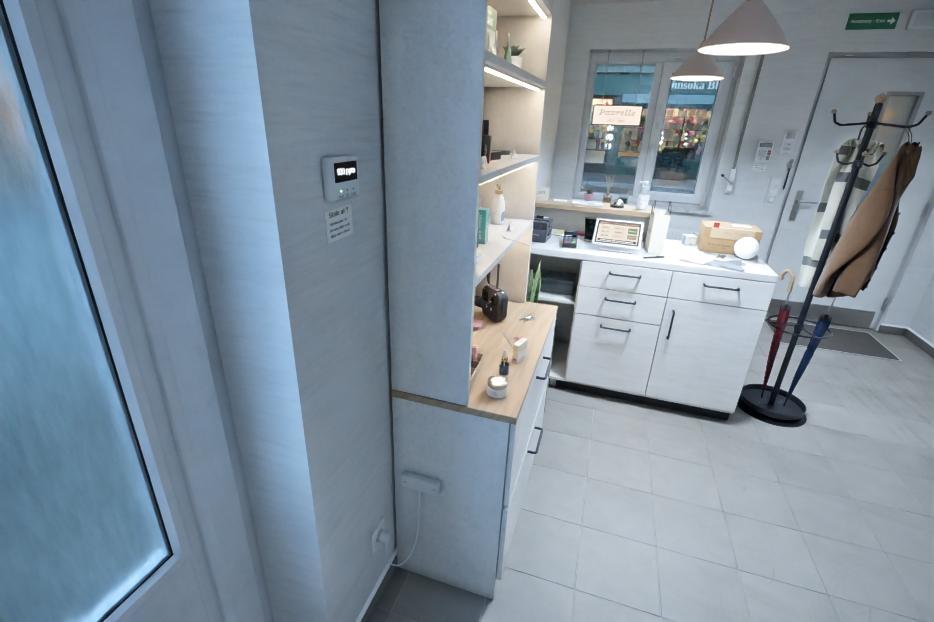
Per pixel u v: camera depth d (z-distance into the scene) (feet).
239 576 3.756
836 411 9.110
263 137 2.516
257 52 2.363
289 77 2.612
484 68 3.276
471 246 3.765
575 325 8.738
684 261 7.918
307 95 2.782
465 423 4.466
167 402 2.900
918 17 10.231
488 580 5.194
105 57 2.211
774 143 11.948
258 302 2.980
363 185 3.565
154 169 2.531
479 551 5.066
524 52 5.680
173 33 2.458
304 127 2.801
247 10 2.279
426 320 4.172
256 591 4.006
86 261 2.343
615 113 13.089
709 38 5.467
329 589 4.073
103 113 2.257
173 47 2.490
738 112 12.015
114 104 2.282
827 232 7.977
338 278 3.428
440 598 5.288
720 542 6.135
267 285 2.902
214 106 2.544
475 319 6.287
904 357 11.428
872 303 12.714
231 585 3.679
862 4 10.526
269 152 2.554
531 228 6.464
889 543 6.215
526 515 6.442
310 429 3.382
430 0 3.187
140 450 2.817
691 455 7.740
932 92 10.763
